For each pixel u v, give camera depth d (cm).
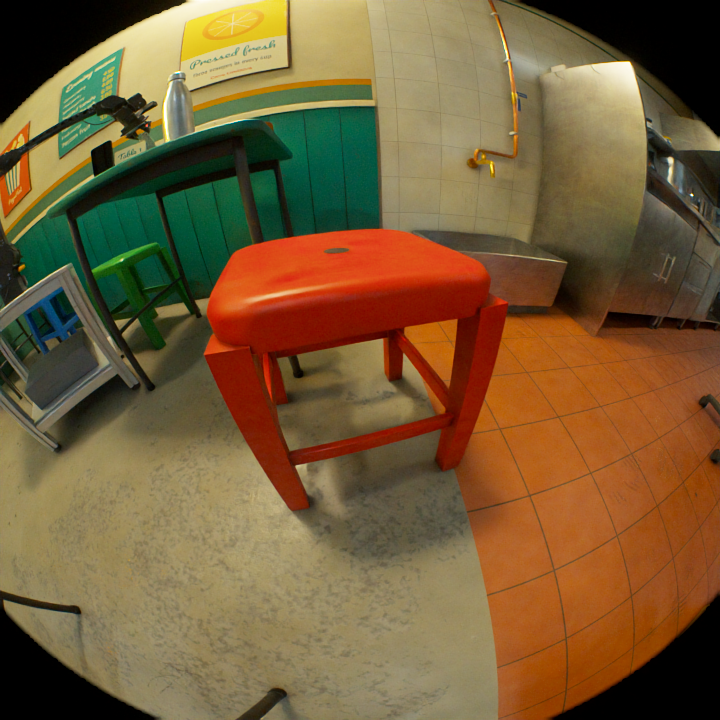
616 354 76.5
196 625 21.7
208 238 106.2
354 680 15.0
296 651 20.5
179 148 26.9
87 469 46.7
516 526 37.7
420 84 54.2
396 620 26.0
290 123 69.2
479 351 27.6
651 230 48.5
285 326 19.7
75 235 33.9
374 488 48.2
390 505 45.0
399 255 26.6
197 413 65.3
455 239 115.8
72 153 41.9
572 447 49.5
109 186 29.3
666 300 73.5
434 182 94.7
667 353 74.8
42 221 63.2
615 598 15.5
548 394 64.2
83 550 27.2
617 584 18.3
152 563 31.0
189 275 119.3
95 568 24.7
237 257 30.1
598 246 70.7
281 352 55.0
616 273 65.8
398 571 34.1
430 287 20.9
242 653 18.4
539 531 35.5
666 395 55.2
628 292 72.5
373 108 65.7
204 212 95.8
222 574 32.4
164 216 72.6
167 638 16.7
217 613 25.2
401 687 12.8
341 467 52.5
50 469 43.0
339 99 61.9
